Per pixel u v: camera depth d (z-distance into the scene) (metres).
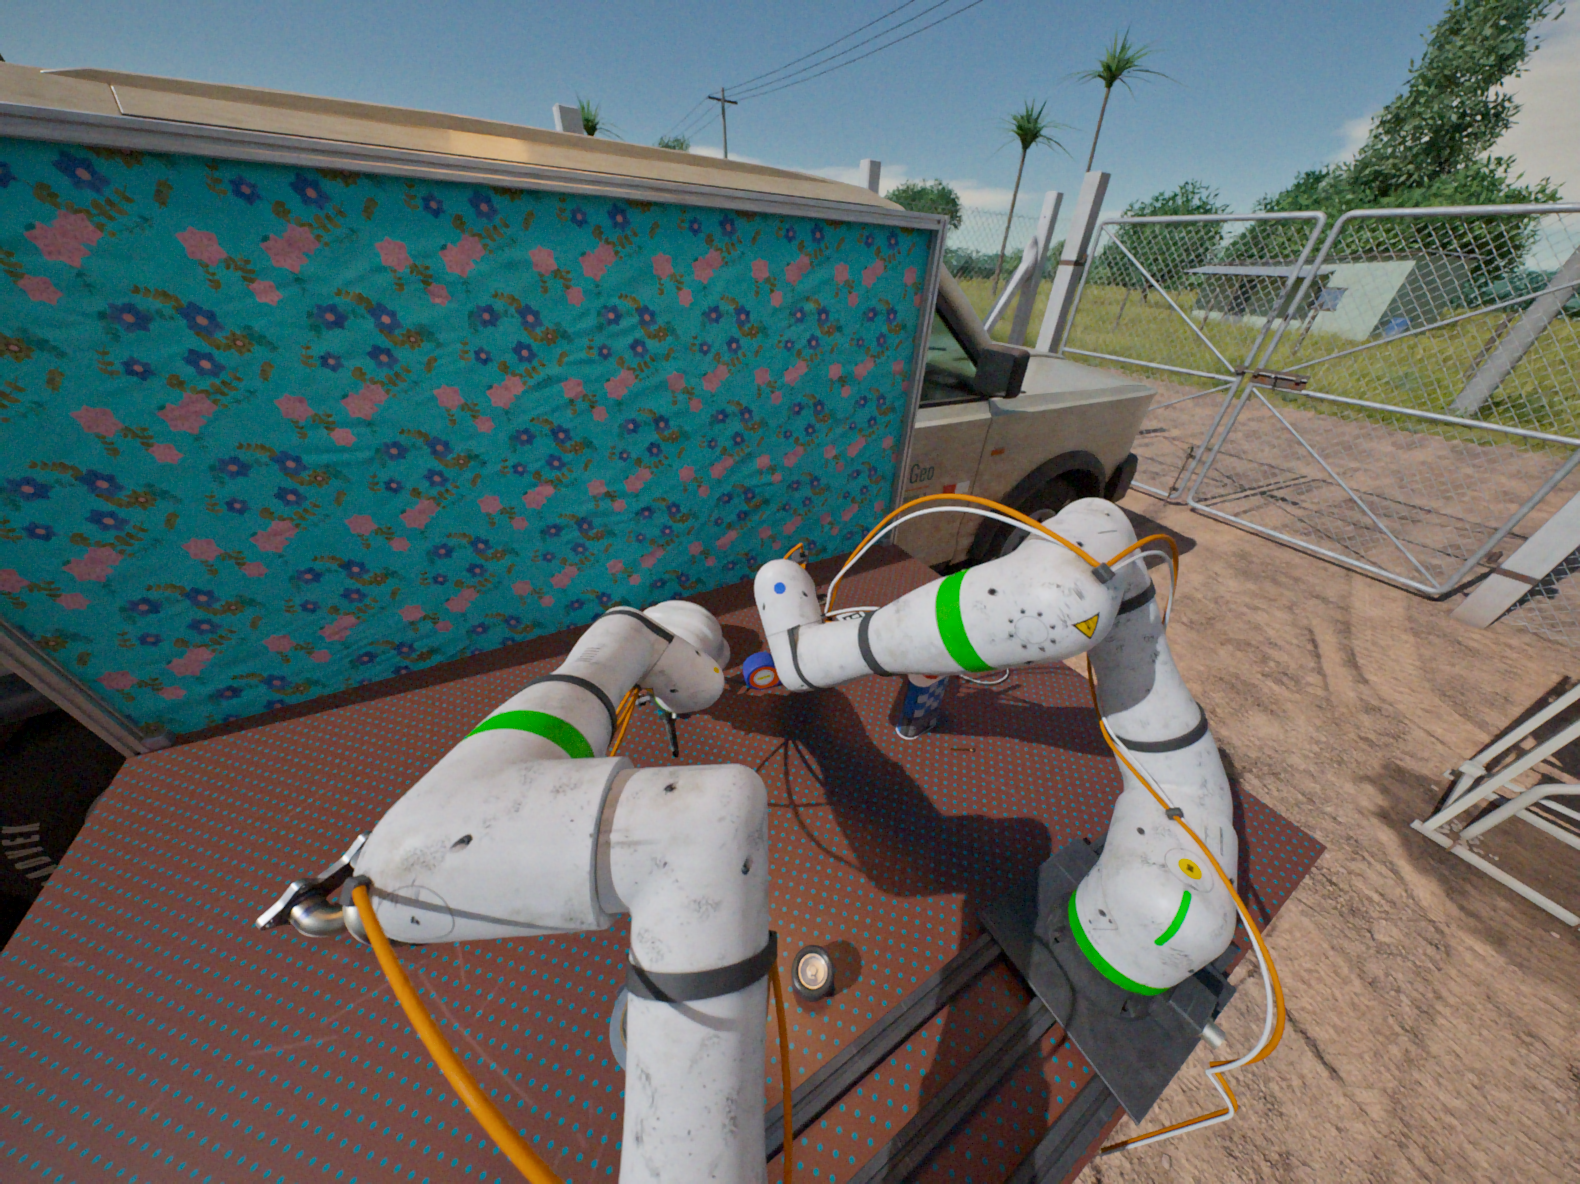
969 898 0.773
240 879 0.748
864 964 0.694
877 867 0.806
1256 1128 1.108
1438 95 23.551
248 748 0.937
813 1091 0.568
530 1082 0.581
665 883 0.334
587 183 0.825
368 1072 0.582
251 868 0.761
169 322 0.691
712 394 1.146
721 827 0.350
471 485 0.989
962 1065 0.611
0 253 0.599
